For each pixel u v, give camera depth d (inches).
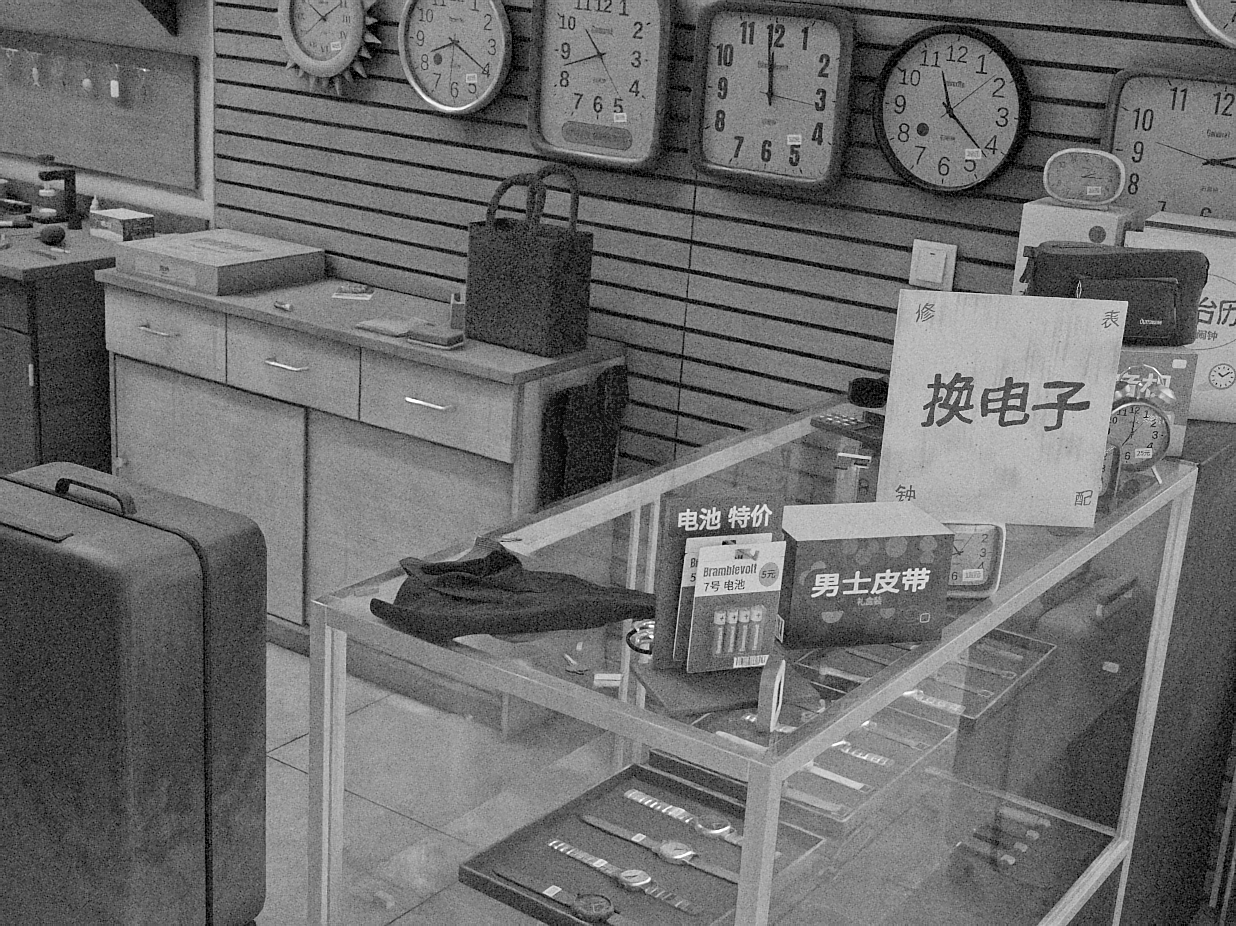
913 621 67.26
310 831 71.25
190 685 98.27
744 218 133.28
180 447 156.14
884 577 66.23
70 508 100.58
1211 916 122.01
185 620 96.76
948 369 79.09
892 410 79.53
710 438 139.44
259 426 149.56
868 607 66.43
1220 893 123.57
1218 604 106.23
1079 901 94.35
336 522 147.29
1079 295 92.55
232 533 99.74
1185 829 112.94
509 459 133.03
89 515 99.67
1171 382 94.29
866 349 129.65
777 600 61.58
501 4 140.52
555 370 134.49
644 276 139.76
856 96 125.72
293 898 116.40
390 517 143.48
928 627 67.56
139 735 95.79
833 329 131.29
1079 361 79.35
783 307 132.98
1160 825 106.61
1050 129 118.00
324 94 155.48
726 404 137.86
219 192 165.91
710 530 61.59
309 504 148.73
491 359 133.72
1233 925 121.06
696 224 135.88
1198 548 98.80
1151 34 112.81
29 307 155.95
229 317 147.64
